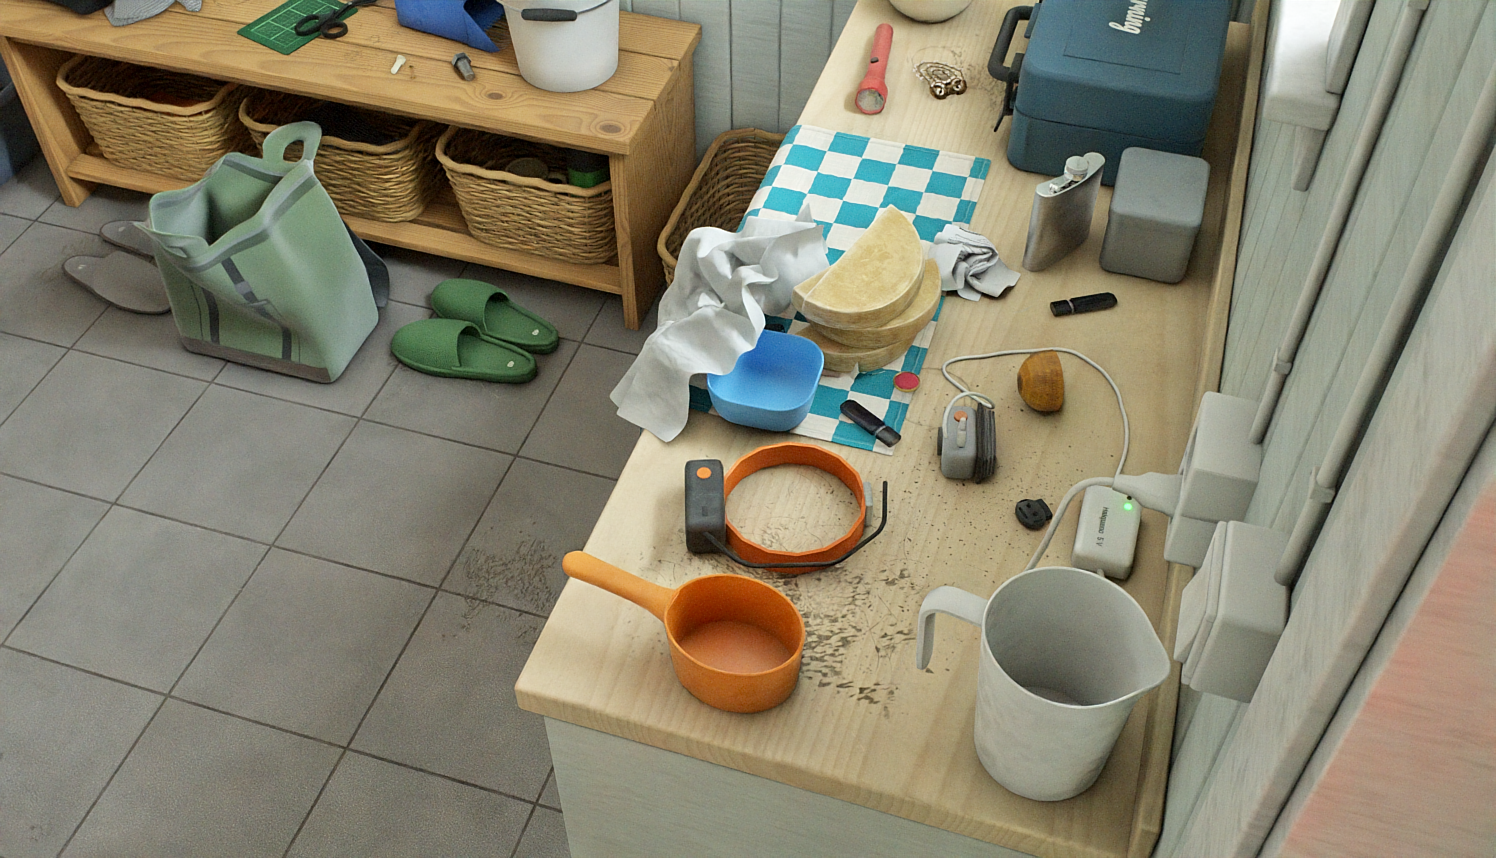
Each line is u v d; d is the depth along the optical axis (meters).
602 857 1.292
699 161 2.835
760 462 1.263
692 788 1.146
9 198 2.986
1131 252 1.421
